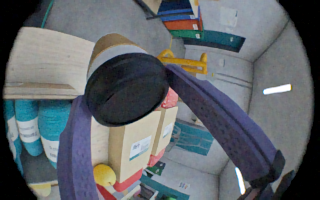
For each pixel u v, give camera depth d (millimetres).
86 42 161
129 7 980
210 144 2779
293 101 395
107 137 291
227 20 1288
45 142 51
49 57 93
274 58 951
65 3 253
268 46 1084
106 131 284
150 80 51
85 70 185
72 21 474
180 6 1194
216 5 1022
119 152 269
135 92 57
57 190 71
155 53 1924
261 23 680
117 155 274
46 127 53
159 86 66
